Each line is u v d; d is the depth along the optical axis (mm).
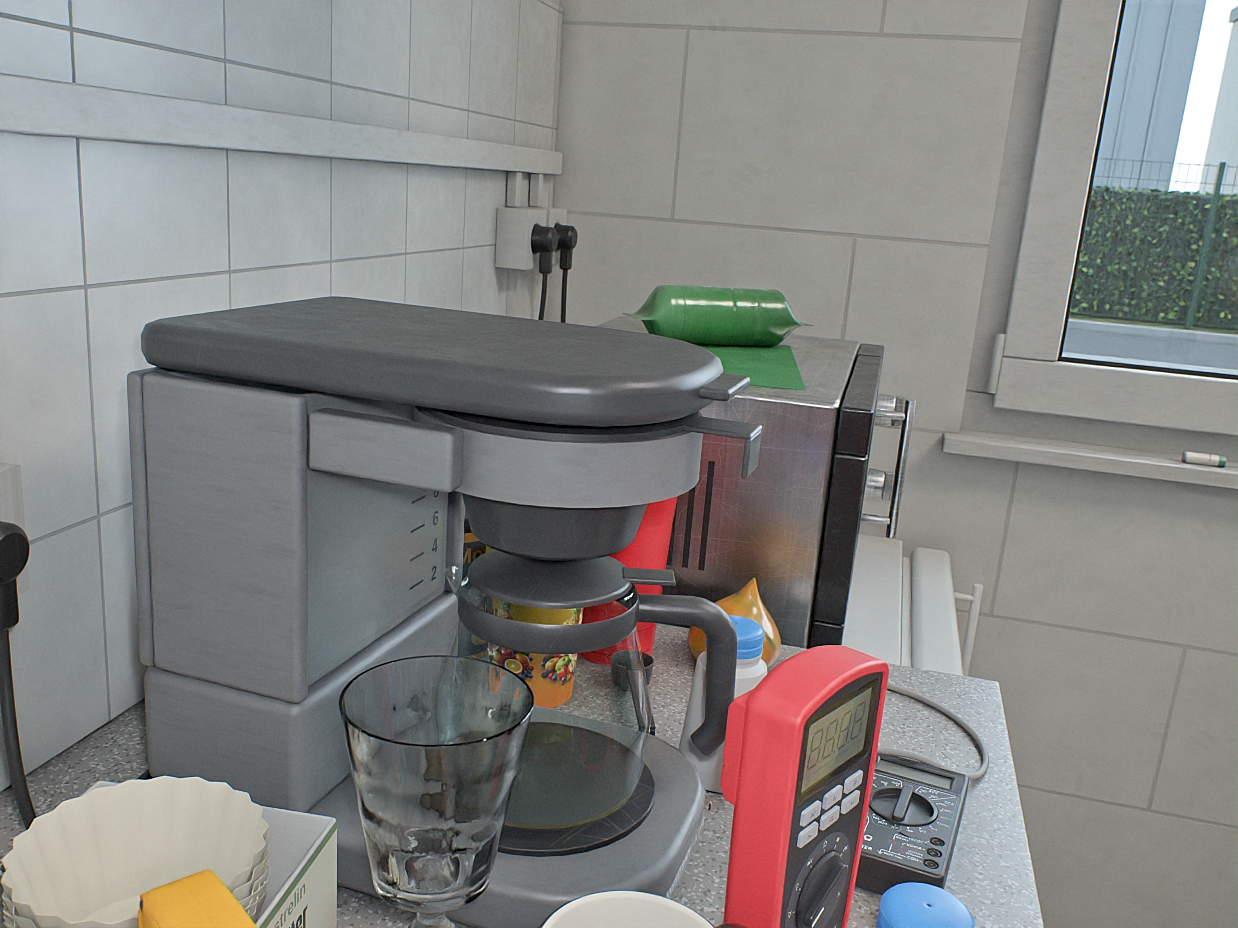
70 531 680
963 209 1378
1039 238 1375
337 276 961
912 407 1242
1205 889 1503
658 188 1473
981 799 728
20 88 576
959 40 1334
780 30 1385
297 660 555
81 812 509
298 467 529
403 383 501
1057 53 1321
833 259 1435
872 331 1443
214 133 739
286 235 873
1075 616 1462
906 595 1309
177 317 565
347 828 582
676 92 1437
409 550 730
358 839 574
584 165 1492
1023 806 1543
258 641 560
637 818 604
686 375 516
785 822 467
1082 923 1562
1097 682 1475
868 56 1365
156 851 529
